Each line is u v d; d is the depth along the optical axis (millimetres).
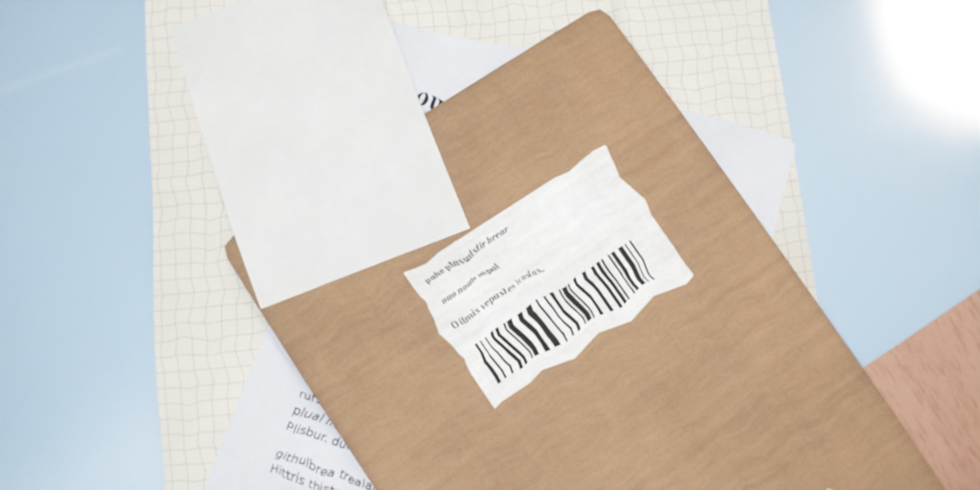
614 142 436
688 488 412
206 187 438
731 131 439
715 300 424
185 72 446
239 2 450
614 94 439
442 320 425
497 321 424
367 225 431
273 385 424
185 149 440
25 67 449
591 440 416
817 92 443
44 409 425
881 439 415
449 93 443
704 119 440
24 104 446
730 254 428
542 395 419
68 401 425
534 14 449
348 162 435
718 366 420
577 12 449
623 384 420
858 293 429
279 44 447
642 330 423
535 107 438
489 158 435
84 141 443
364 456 416
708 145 439
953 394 421
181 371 426
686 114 441
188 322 429
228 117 442
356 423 418
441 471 415
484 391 420
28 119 445
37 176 441
